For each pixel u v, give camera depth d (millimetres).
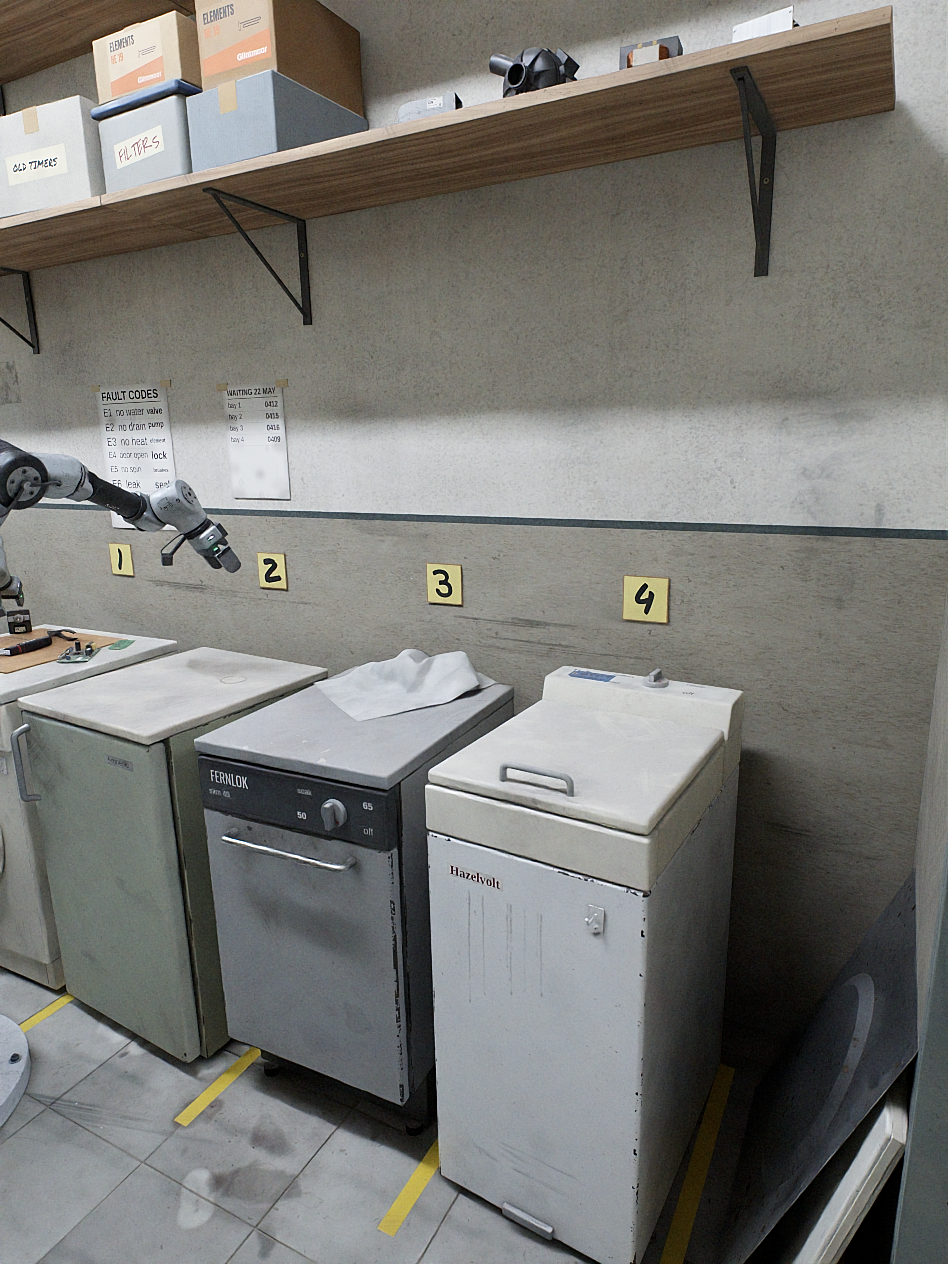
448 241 1763
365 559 2060
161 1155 1628
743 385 1543
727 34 1428
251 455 2158
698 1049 1582
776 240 1463
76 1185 1567
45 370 2481
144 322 2242
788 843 1698
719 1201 1507
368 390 1944
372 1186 1551
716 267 1520
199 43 1591
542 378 1730
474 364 1798
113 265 2250
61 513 2596
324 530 2102
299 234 1928
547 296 1686
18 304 2474
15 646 2212
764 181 1441
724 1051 1873
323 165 1543
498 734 1500
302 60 1583
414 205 1782
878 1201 1501
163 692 1887
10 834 2014
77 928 1946
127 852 1750
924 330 1386
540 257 1675
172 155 1677
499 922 1328
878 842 1610
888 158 1357
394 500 1978
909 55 1314
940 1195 961
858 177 1383
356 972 1522
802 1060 1490
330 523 2088
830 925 1694
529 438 1774
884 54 1135
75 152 1792
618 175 1567
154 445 2323
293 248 1957
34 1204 1529
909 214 1360
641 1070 1245
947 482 1419
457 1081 1461
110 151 1767
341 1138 1660
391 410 1926
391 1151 1627
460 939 1382
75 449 2496
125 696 1862
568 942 1261
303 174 1592
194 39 1651
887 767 1571
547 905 1268
